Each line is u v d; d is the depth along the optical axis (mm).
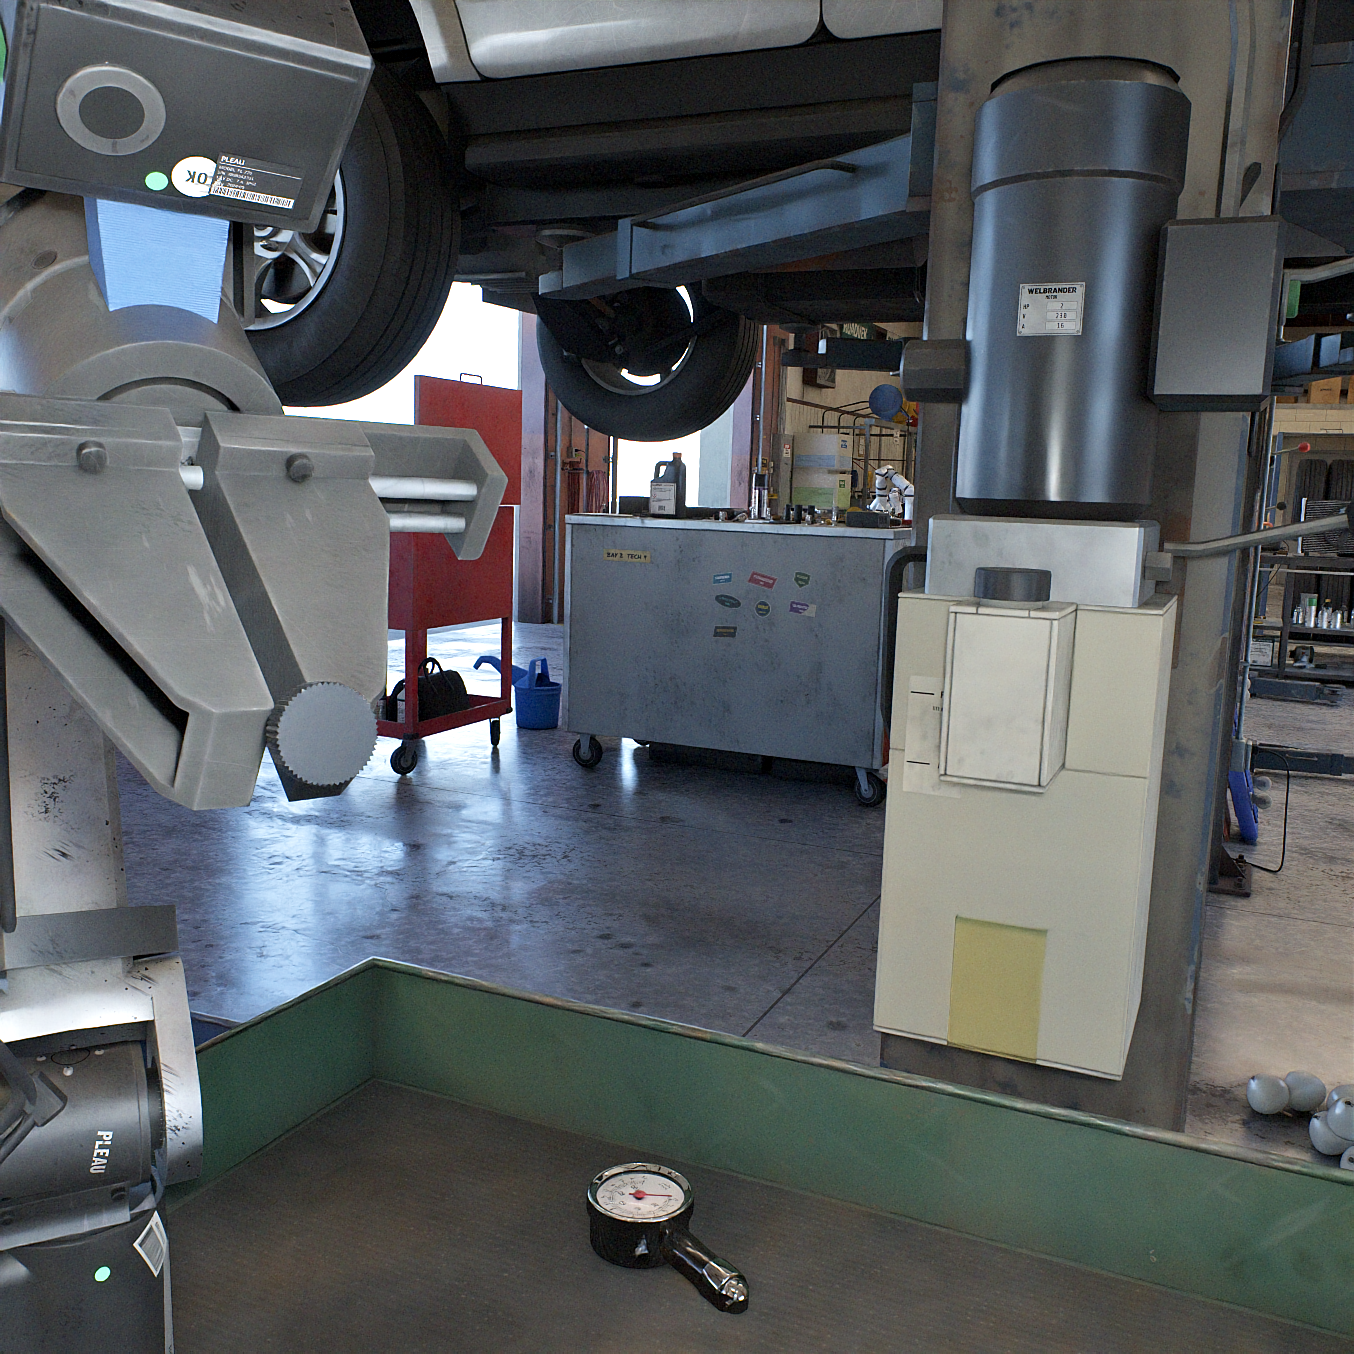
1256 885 4246
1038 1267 649
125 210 270
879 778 5084
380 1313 596
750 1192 709
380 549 269
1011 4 1175
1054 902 1053
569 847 4417
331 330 2444
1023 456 1039
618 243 2221
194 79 250
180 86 250
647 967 3346
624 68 2154
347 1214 675
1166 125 997
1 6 239
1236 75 1026
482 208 2567
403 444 309
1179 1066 1231
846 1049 2896
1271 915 3942
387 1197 692
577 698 5541
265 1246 644
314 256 2476
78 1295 494
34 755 552
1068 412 1022
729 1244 659
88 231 281
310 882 3946
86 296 276
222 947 3385
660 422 4017
